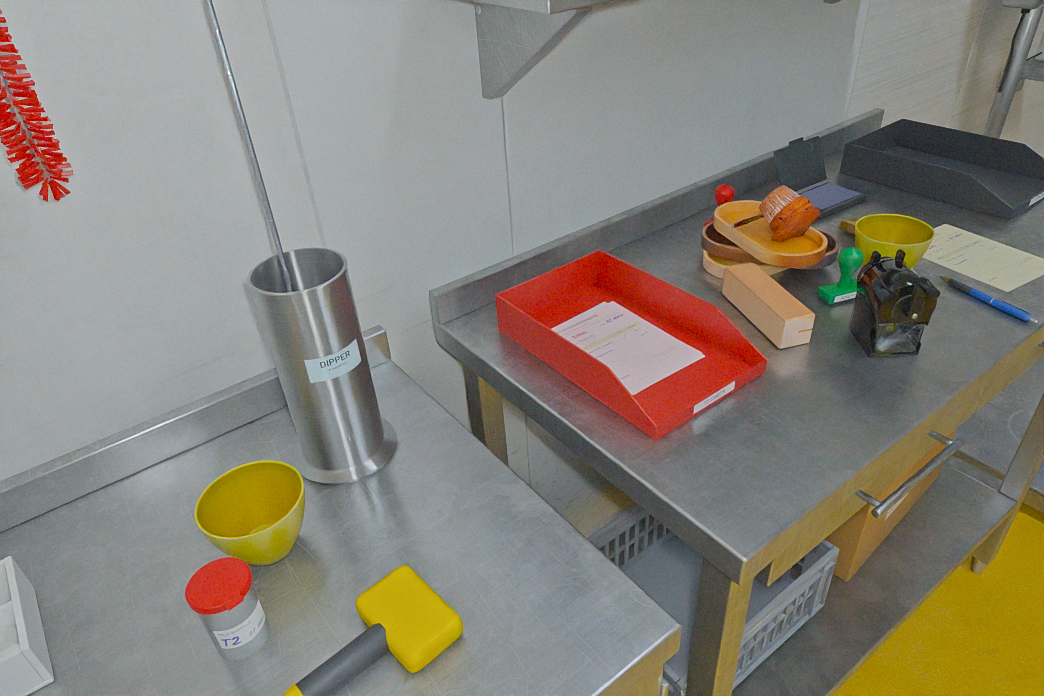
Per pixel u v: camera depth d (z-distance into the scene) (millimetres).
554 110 1065
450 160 992
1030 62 1801
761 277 979
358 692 595
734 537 676
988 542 1625
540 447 1403
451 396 1192
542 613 645
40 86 683
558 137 1092
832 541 1373
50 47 675
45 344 782
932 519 1505
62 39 678
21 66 590
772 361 896
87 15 682
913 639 1568
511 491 769
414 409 893
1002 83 1737
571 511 1572
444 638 609
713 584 755
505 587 670
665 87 1185
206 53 755
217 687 607
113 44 703
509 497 762
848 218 1168
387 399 913
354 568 699
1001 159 1308
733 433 793
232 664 624
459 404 1212
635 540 1401
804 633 1310
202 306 868
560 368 895
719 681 836
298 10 791
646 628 626
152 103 744
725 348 914
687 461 762
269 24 781
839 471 737
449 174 1001
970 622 1594
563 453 1459
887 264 873
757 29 1261
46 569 723
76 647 648
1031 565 1704
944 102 1799
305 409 747
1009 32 1844
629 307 1013
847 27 1418
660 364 895
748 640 1160
